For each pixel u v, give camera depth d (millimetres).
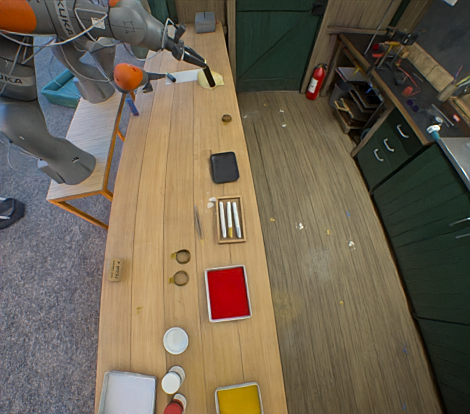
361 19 1654
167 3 1409
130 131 986
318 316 1416
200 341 610
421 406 1136
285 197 1820
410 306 1415
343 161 1995
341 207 1779
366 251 1610
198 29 1444
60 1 425
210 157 900
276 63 2084
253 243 743
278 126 2187
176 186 841
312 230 1693
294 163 1974
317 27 1728
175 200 815
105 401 519
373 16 1627
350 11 1591
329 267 1564
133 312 643
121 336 610
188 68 1227
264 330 623
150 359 584
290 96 2427
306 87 2354
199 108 1044
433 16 1289
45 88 2356
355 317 1402
